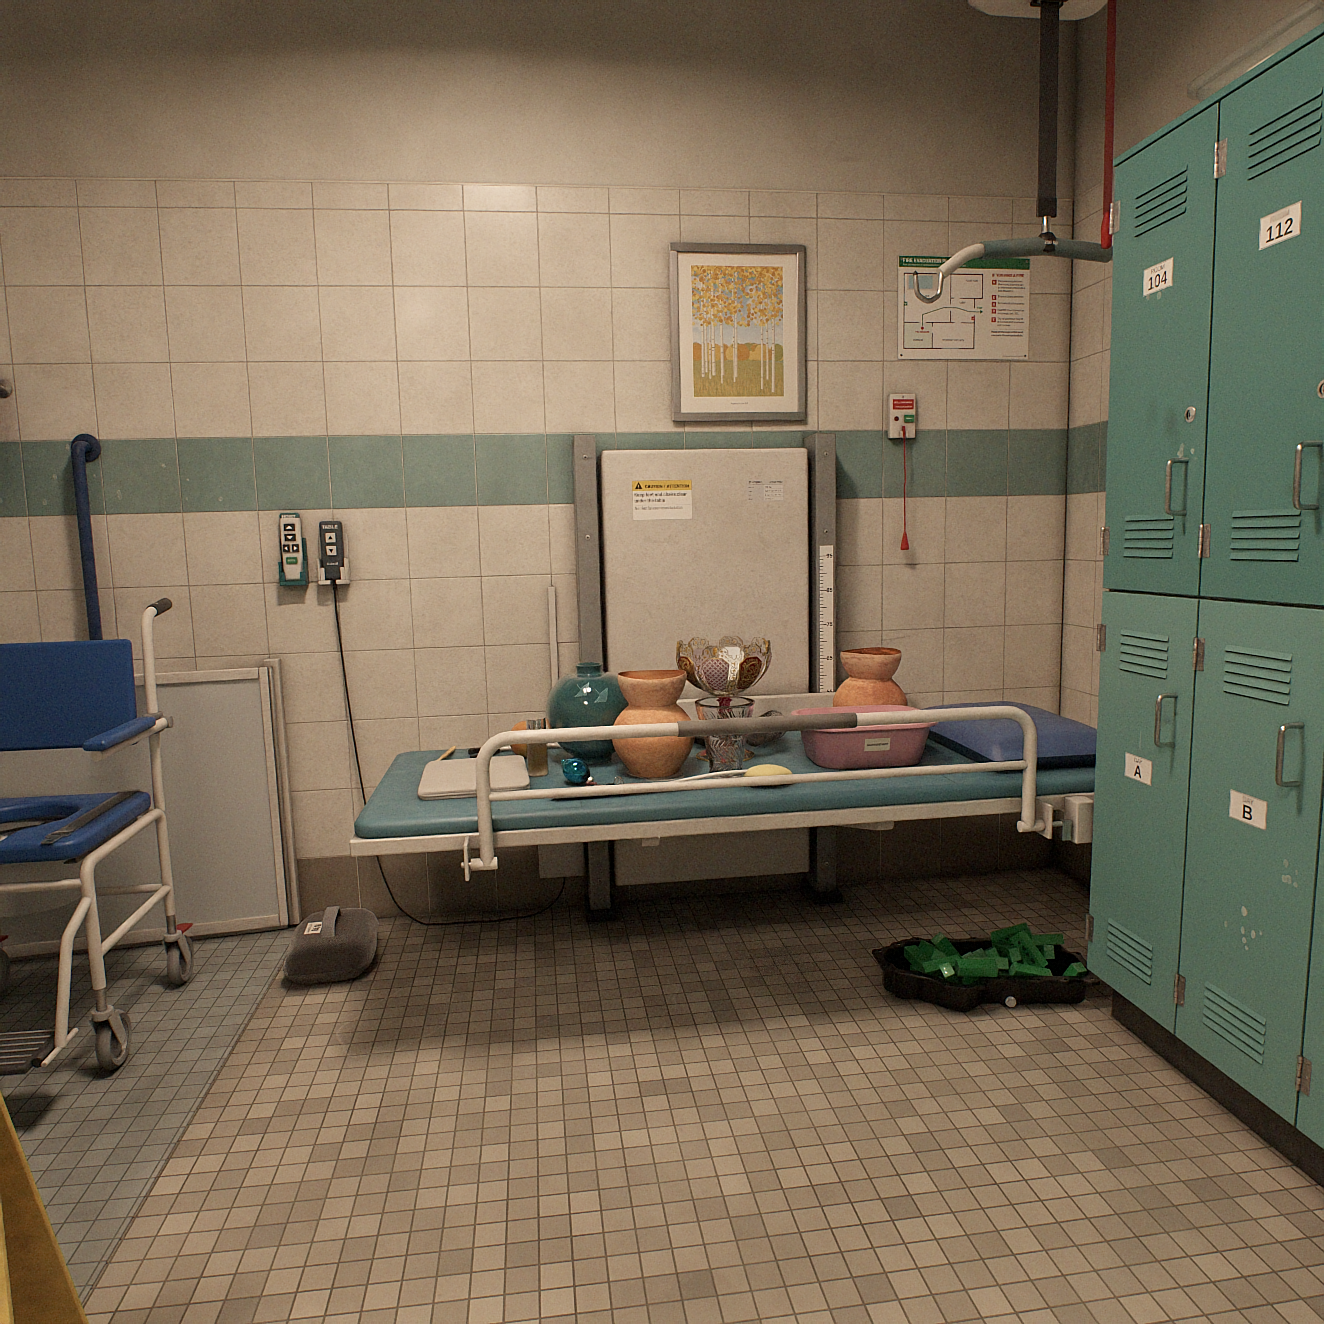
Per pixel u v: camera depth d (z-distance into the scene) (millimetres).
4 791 2487
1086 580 2840
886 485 2846
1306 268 1425
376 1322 1331
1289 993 1521
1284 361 1478
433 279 2596
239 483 2596
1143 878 1890
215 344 2542
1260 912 1579
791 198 2698
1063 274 2835
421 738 2755
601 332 2676
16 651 2211
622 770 2292
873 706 2463
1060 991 2177
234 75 2466
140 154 2460
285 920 2719
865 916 2737
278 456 2601
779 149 2680
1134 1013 2044
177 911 2643
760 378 2744
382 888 2796
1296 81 1423
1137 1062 1941
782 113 2668
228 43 2454
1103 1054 1974
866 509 2847
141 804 2219
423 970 2456
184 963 2389
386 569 2680
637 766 2197
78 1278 1416
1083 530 2844
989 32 2716
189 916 2654
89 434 2523
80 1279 1414
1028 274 2818
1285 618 1501
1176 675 1768
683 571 2680
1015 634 2964
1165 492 1716
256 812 2669
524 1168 1662
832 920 2712
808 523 2773
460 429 2658
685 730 1914
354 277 2568
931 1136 1721
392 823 1920
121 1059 2010
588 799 2041
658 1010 2217
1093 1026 2087
